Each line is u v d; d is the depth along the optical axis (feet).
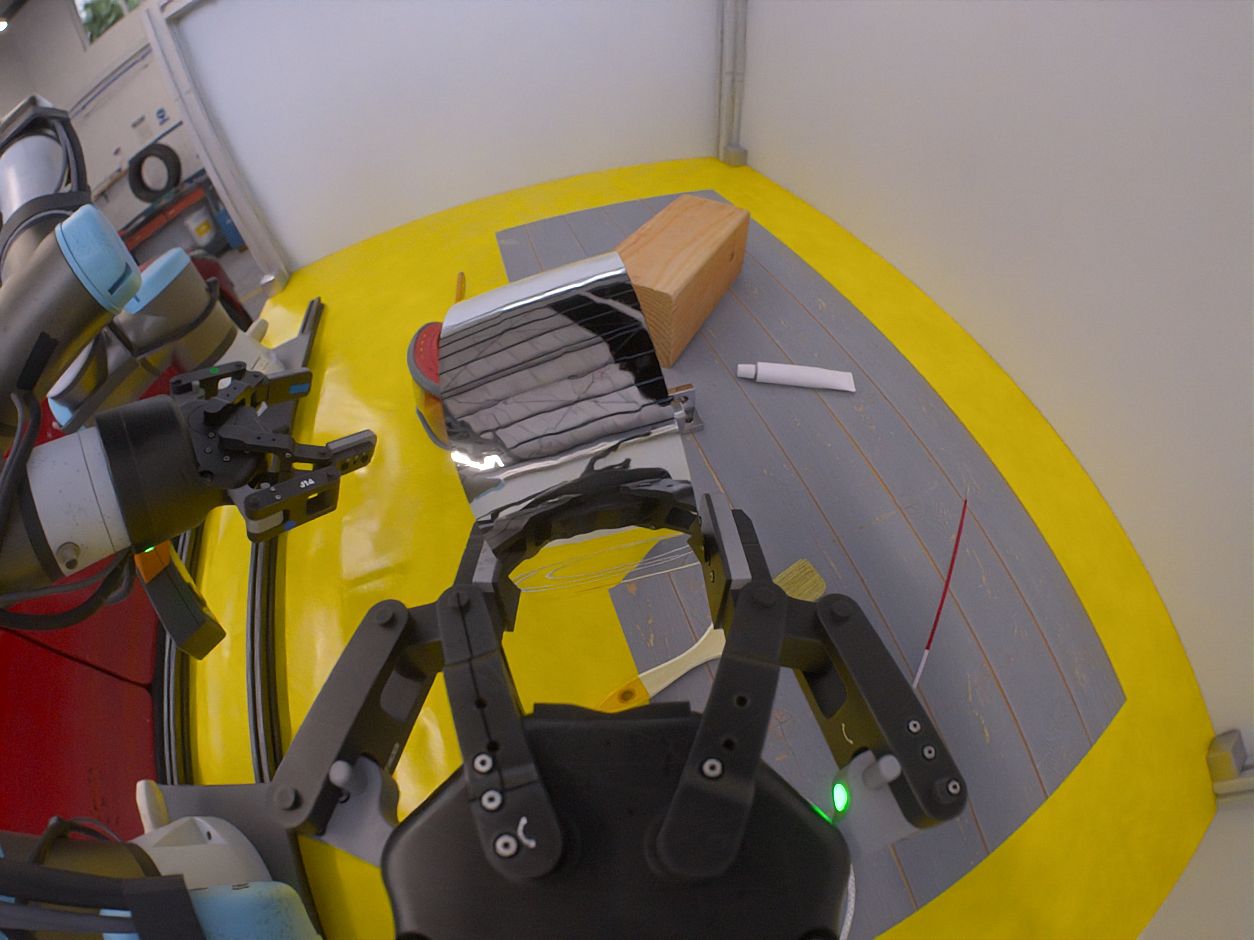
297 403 1.410
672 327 1.208
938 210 1.328
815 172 1.911
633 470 0.316
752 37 1.723
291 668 0.880
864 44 1.166
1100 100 0.487
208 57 0.904
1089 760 0.579
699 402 1.278
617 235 1.881
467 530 1.091
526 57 1.705
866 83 1.295
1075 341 0.968
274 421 1.262
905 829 0.181
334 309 1.779
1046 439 1.139
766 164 2.259
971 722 0.723
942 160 1.185
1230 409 0.451
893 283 1.631
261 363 1.267
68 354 0.317
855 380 1.304
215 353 1.077
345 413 1.365
